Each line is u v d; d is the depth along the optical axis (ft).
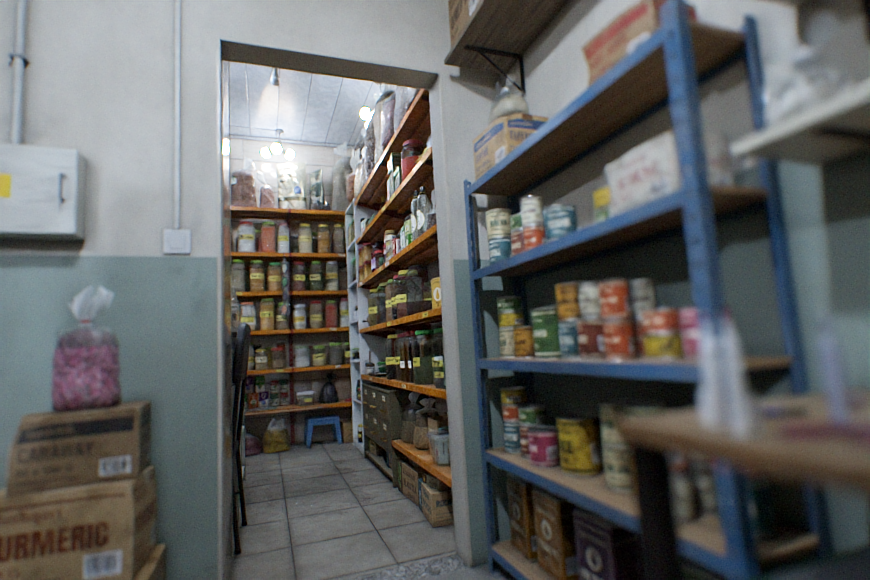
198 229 5.595
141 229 5.392
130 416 4.468
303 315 14.992
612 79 3.809
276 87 13.185
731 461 1.749
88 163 5.297
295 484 10.602
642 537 2.258
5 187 4.742
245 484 10.850
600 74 4.107
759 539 3.127
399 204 10.166
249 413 13.974
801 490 3.268
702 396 2.120
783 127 2.574
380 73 6.896
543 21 5.967
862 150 2.894
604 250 5.073
